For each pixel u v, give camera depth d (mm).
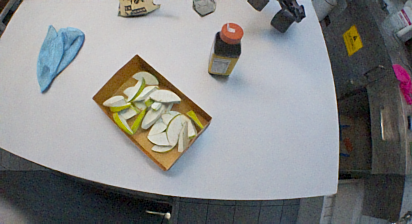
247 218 1184
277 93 441
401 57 578
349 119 1291
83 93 387
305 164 409
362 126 1187
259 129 415
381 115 614
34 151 336
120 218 441
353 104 1040
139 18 450
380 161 607
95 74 401
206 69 434
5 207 197
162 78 375
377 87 674
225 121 410
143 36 437
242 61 450
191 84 421
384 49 587
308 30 514
